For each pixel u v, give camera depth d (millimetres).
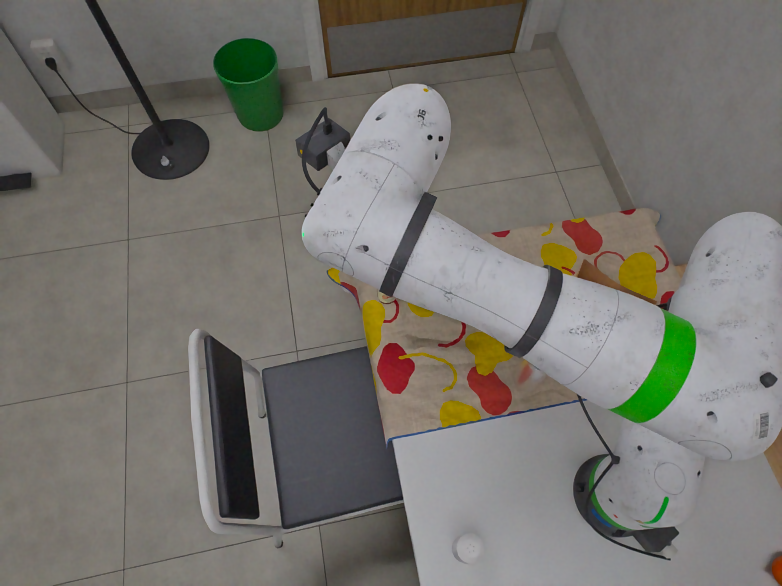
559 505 1097
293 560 1713
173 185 2318
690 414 545
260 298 2098
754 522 1090
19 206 2259
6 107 1979
